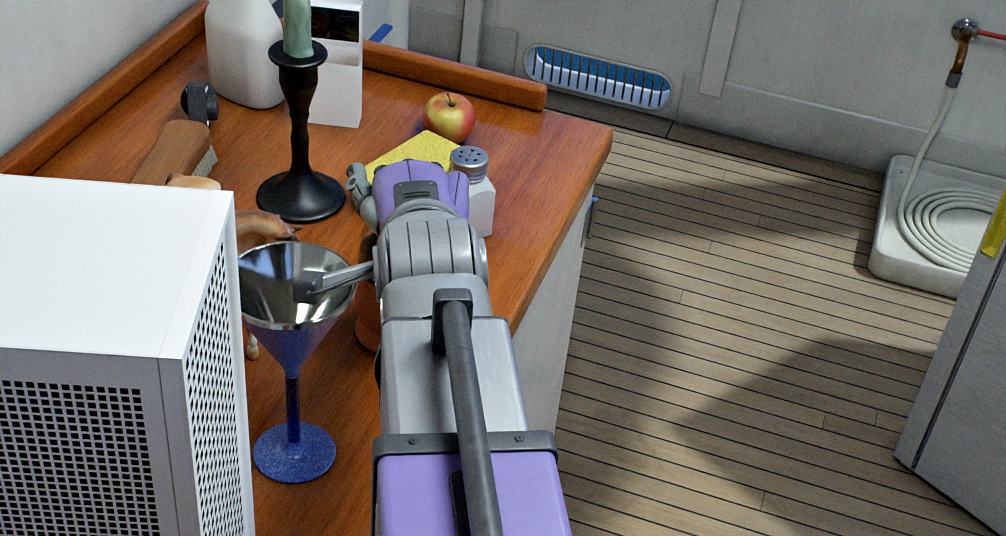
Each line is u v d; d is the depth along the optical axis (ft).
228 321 2.592
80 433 2.200
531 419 5.223
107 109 4.726
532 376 4.944
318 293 2.851
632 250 9.303
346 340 3.865
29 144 4.338
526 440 2.113
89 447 2.222
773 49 10.125
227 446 2.691
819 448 7.863
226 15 4.656
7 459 2.243
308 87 4.079
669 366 8.338
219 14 4.673
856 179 10.321
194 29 5.189
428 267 2.657
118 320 2.145
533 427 5.337
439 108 4.647
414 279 2.566
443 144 4.519
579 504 7.331
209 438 2.478
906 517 7.475
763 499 7.487
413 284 2.543
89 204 2.391
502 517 1.974
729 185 10.096
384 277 2.671
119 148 4.564
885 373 8.473
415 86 5.089
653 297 8.892
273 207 4.325
